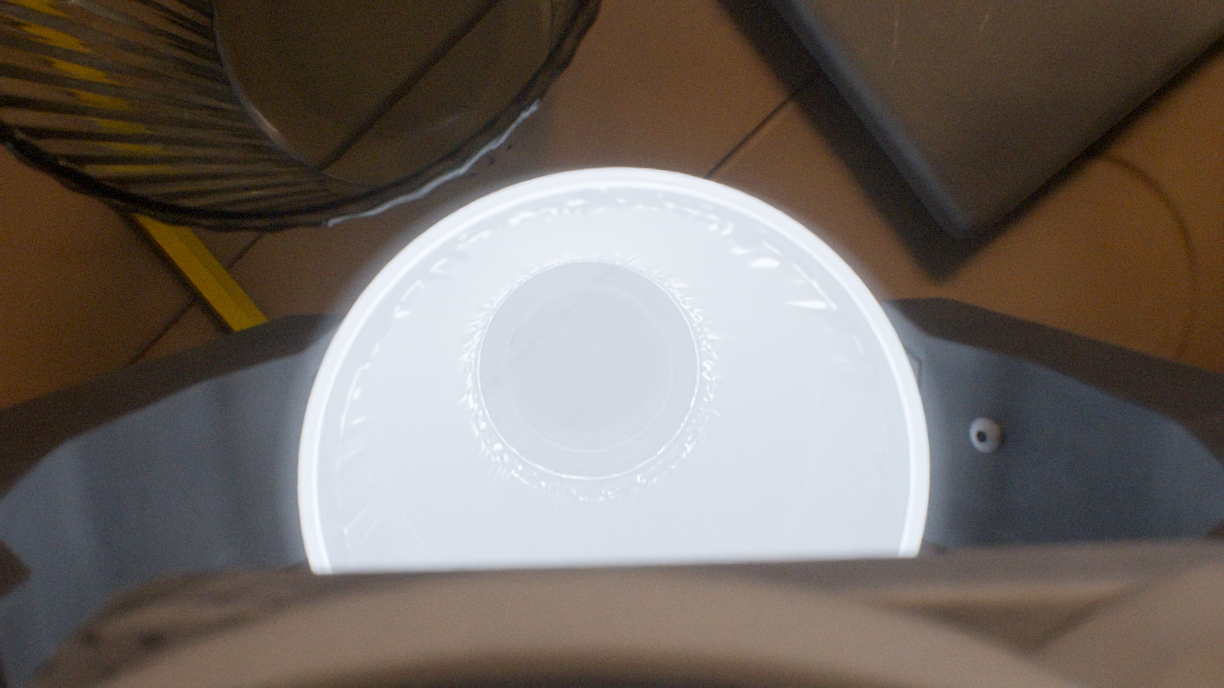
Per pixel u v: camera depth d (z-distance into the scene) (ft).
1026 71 0.600
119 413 0.292
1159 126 0.663
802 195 0.654
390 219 0.640
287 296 0.642
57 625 0.255
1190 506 0.247
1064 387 0.302
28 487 0.245
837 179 0.654
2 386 0.639
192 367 0.341
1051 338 0.344
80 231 0.628
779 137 0.648
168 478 0.309
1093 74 0.602
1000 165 0.607
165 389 0.315
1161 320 0.682
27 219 0.625
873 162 0.654
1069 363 0.313
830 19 0.589
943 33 0.593
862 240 0.661
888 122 0.603
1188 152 0.667
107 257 0.632
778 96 0.644
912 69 0.595
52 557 0.256
